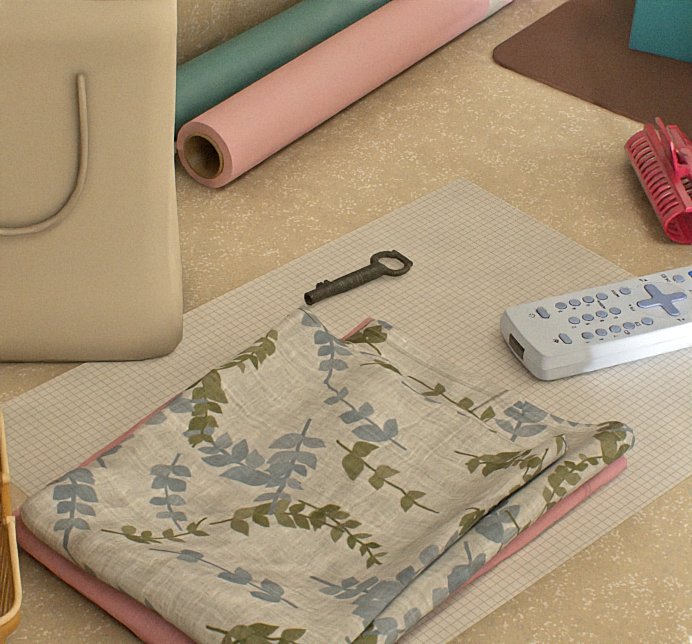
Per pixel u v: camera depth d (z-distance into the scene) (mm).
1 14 1045
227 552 1023
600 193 1370
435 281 1273
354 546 1044
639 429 1165
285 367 1157
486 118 1442
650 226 1340
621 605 1047
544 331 1199
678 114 1457
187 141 1337
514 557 1071
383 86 1470
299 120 1371
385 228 1318
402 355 1192
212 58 1404
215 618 964
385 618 986
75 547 1009
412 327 1232
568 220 1340
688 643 1028
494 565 1058
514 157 1401
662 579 1064
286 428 1119
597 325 1207
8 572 928
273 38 1439
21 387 1162
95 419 1142
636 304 1227
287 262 1280
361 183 1361
